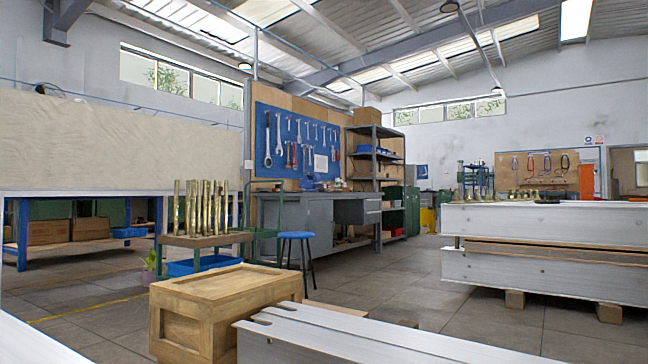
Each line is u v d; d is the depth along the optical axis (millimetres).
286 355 1209
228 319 1411
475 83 11850
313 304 2193
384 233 5224
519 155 9105
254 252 2804
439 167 12426
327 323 1326
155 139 2873
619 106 9733
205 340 1343
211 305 1331
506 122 11287
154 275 3021
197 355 1367
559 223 2376
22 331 147
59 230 4093
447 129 12316
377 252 4640
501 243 2513
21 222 3563
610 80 9861
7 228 5350
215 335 1332
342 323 1326
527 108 10972
